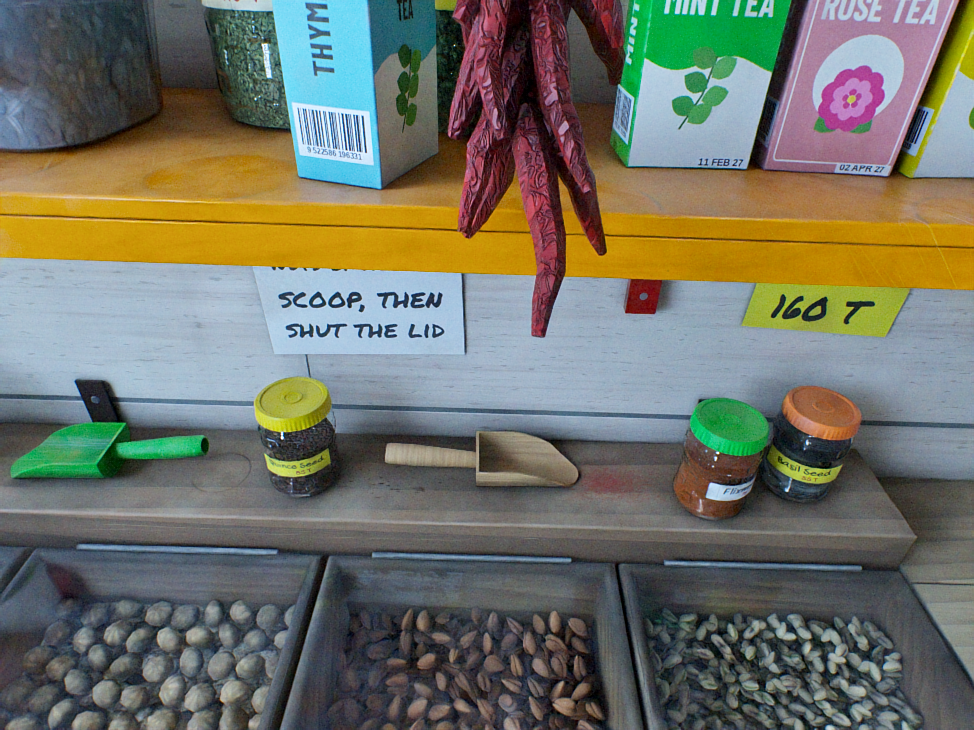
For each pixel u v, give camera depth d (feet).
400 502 2.043
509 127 0.747
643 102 1.106
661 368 2.152
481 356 2.129
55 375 2.190
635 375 2.170
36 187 0.984
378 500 2.047
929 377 2.165
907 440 2.332
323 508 2.010
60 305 2.027
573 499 2.079
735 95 1.106
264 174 1.073
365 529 1.995
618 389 2.205
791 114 1.128
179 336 2.093
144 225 0.992
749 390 2.203
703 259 1.018
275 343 2.093
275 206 0.972
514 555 2.064
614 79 0.819
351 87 0.940
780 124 1.138
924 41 1.047
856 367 2.143
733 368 2.149
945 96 1.092
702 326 2.053
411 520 1.982
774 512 2.061
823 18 1.040
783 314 2.013
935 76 1.107
